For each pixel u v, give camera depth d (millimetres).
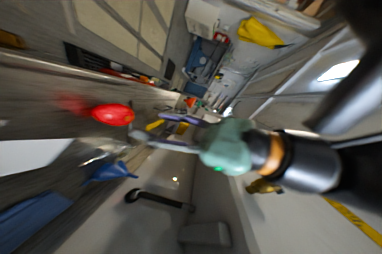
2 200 115
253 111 1432
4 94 80
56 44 495
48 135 120
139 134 87
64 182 179
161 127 569
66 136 139
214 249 157
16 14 376
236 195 182
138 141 374
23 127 98
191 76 2577
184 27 1379
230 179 219
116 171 268
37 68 82
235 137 52
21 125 97
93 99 145
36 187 141
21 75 82
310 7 1008
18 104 88
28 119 99
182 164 502
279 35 1266
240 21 1261
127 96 202
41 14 419
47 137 120
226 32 1509
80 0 487
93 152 203
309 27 1070
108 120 147
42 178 141
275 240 130
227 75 2944
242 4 1045
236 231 142
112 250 200
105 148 209
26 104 92
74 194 222
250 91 1941
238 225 144
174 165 477
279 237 135
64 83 108
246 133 52
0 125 86
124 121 169
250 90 1972
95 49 643
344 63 645
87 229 214
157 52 1172
